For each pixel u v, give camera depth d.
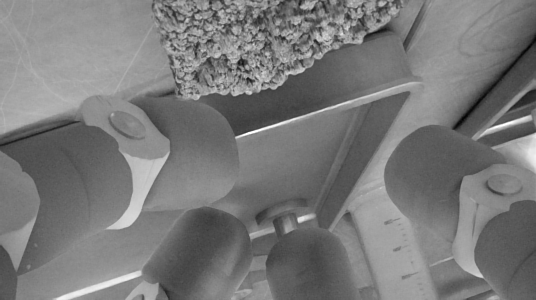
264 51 0.228
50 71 0.231
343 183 0.491
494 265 0.104
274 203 0.545
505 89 0.426
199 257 0.125
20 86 0.234
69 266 0.512
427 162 0.119
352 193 0.481
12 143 0.081
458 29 0.325
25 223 0.071
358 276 0.758
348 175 0.467
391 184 0.127
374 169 0.582
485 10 0.313
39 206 0.077
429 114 0.463
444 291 0.806
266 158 0.410
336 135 0.414
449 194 0.115
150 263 0.128
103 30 0.217
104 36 0.221
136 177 0.097
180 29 0.197
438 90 0.414
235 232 0.128
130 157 0.094
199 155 0.108
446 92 0.424
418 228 0.769
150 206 0.108
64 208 0.081
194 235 0.126
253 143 0.373
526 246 0.099
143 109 0.105
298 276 0.130
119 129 0.095
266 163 0.421
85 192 0.085
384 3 0.222
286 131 0.372
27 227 0.072
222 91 0.233
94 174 0.087
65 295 0.620
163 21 0.197
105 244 0.483
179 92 0.246
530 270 0.097
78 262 0.509
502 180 0.111
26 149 0.080
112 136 0.093
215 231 0.127
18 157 0.078
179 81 0.235
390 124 0.341
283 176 0.468
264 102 0.282
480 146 0.118
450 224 0.116
